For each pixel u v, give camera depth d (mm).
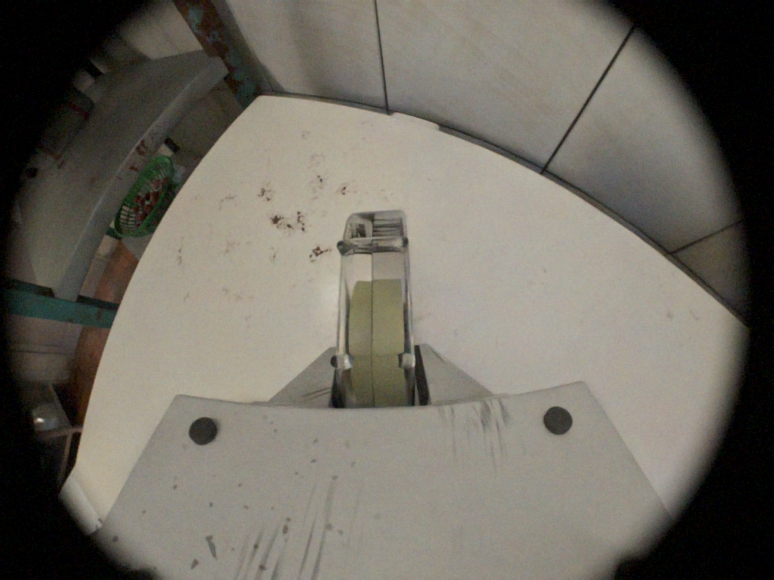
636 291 138
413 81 215
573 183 223
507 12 110
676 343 124
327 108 202
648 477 106
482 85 183
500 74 162
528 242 155
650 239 205
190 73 214
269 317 164
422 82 212
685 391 114
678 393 115
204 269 179
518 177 166
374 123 190
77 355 1218
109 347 179
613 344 133
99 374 174
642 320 133
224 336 165
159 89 220
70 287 181
